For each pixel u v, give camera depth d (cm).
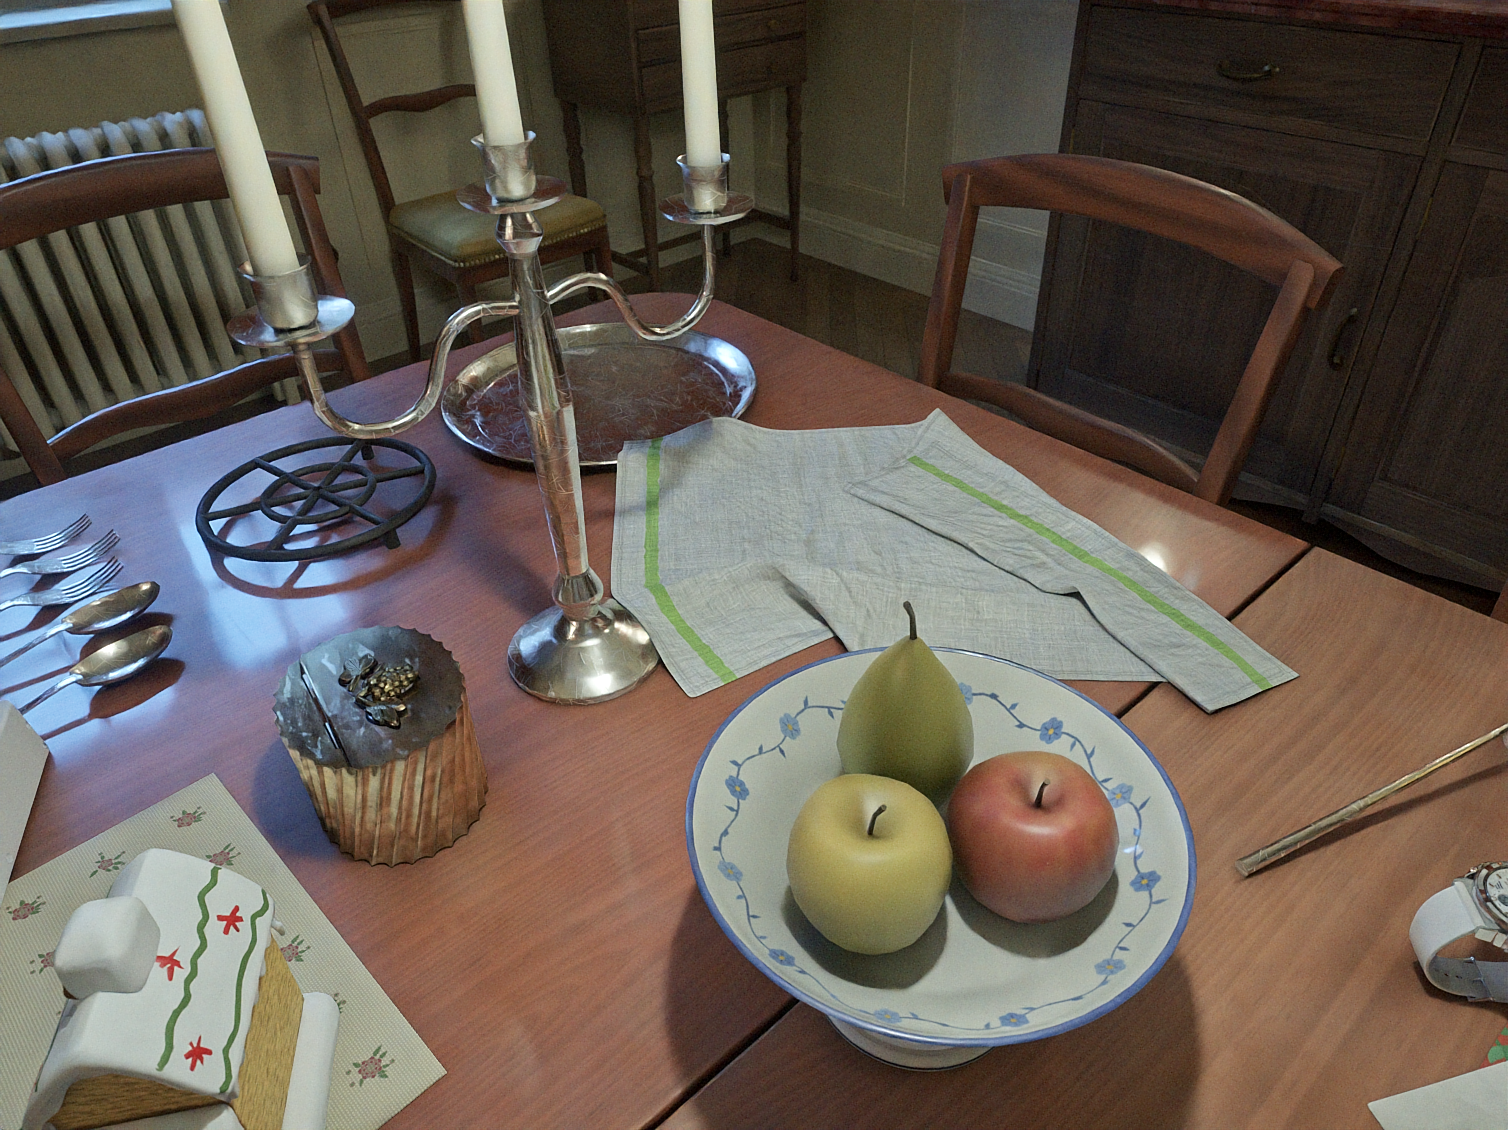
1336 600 77.6
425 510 90.9
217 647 76.4
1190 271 202.7
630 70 264.0
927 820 42.7
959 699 47.7
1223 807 61.9
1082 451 96.4
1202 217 100.0
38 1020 52.6
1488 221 163.2
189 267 238.6
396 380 112.4
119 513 91.8
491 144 53.4
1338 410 192.4
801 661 73.5
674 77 270.7
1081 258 219.1
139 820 63.0
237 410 272.5
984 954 44.5
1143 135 198.2
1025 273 296.3
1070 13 254.7
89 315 228.7
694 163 62.1
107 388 247.3
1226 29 179.5
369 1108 48.5
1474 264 167.0
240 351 259.7
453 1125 47.9
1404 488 189.7
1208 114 187.6
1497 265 164.7
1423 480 186.4
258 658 75.2
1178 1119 47.3
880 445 97.9
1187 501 89.1
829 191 340.6
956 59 283.9
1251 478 210.9
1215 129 187.8
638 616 75.3
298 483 90.9
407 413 57.3
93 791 65.2
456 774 59.8
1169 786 47.1
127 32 227.0
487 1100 48.8
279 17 245.4
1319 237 182.8
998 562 81.4
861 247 337.6
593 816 62.6
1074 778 44.3
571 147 300.2
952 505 88.8
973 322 307.4
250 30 242.5
